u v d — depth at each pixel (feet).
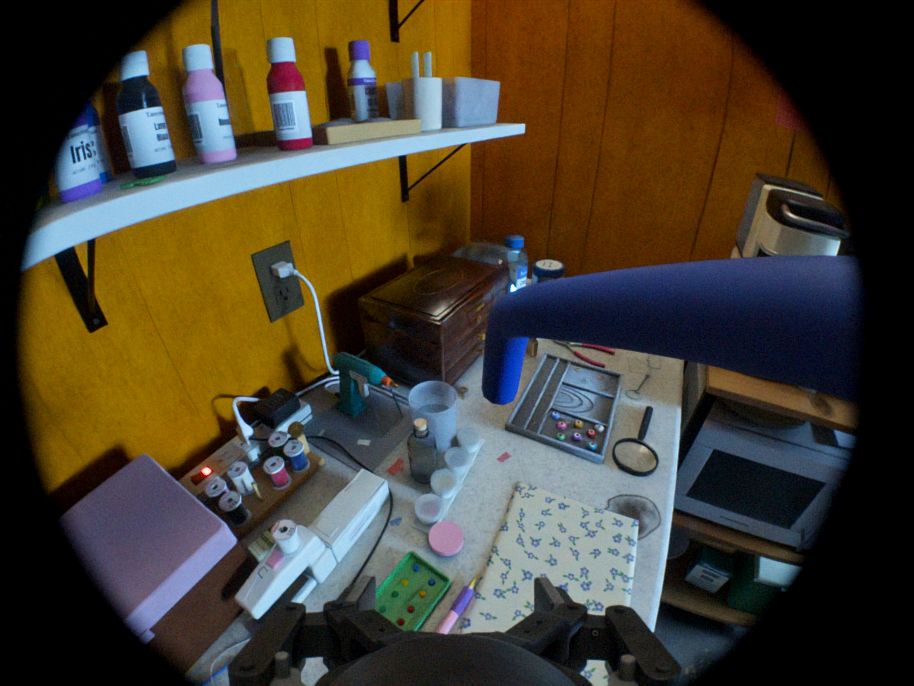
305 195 1.879
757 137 2.137
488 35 2.683
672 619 2.992
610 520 1.455
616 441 1.815
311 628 0.446
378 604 1.214
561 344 2.531
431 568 1.308
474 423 1.950
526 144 2.976
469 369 2.341
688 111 2.292
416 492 1.611
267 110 1.556
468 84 2.913
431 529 1.416
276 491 1.574
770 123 2.046
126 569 0.900
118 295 1.246
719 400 2.231
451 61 2.625
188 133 1.301
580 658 0.431
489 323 0.198
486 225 3.520
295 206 1.845
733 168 2.313
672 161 2.501
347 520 1.366
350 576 1.306
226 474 1.589
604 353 2.450
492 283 2.245
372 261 2.486
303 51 1.606
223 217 1.534
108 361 1.264
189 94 0.905
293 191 1.809
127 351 1.321
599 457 1.690
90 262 0.859
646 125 2.474
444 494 1.552
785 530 2.046
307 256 2.001
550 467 1.702
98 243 1.140
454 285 2.179
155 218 1.292
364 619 0.409
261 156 1.051
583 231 3.089
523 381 2.229
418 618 1.174
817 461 1.759
